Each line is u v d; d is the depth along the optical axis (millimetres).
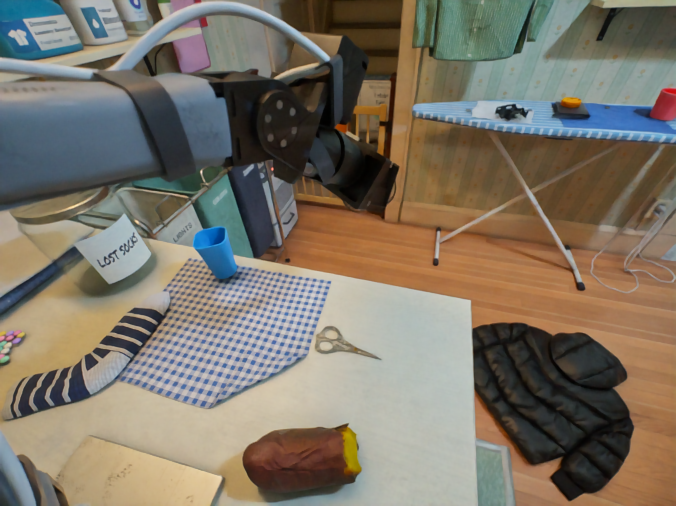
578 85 1389
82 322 576
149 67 1221
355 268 1869
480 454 1134
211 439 422
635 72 1307
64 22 787
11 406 449
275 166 305
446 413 435
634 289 1665
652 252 1803
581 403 1208
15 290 602
